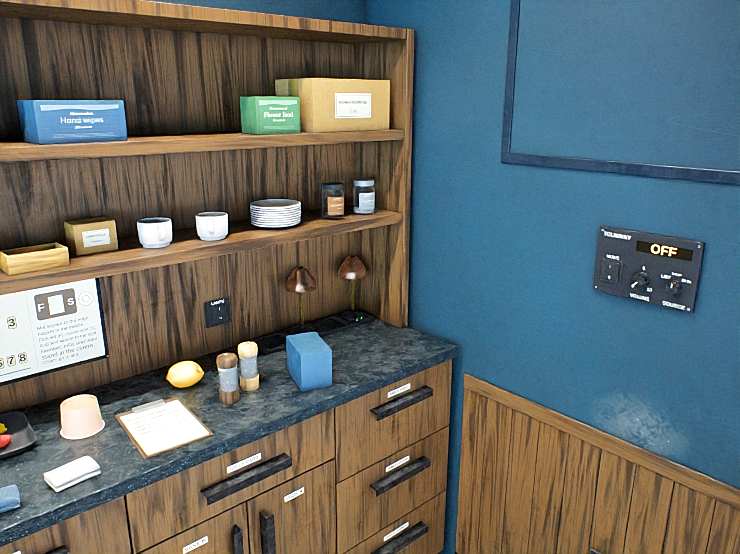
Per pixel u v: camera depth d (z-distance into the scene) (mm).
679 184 1375
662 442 1523
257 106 1603
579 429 1693
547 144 1607
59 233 1525
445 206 1921
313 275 2107
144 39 1560
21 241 1471
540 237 1678
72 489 1236
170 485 1365
